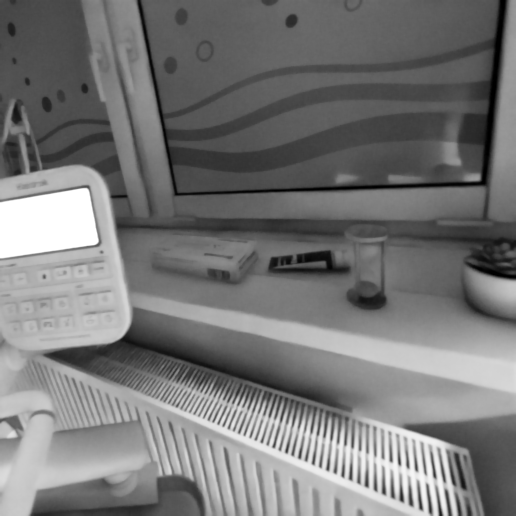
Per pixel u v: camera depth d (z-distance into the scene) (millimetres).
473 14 510
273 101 718
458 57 536
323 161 706
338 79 638
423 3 536
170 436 705
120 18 821
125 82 909
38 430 244
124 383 766
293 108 700
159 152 905
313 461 590
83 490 361
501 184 546
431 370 399
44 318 313
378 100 615
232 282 624
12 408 278
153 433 755
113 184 1085
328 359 620
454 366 383
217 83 771
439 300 468
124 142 961
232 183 845
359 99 630
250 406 710
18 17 1045
